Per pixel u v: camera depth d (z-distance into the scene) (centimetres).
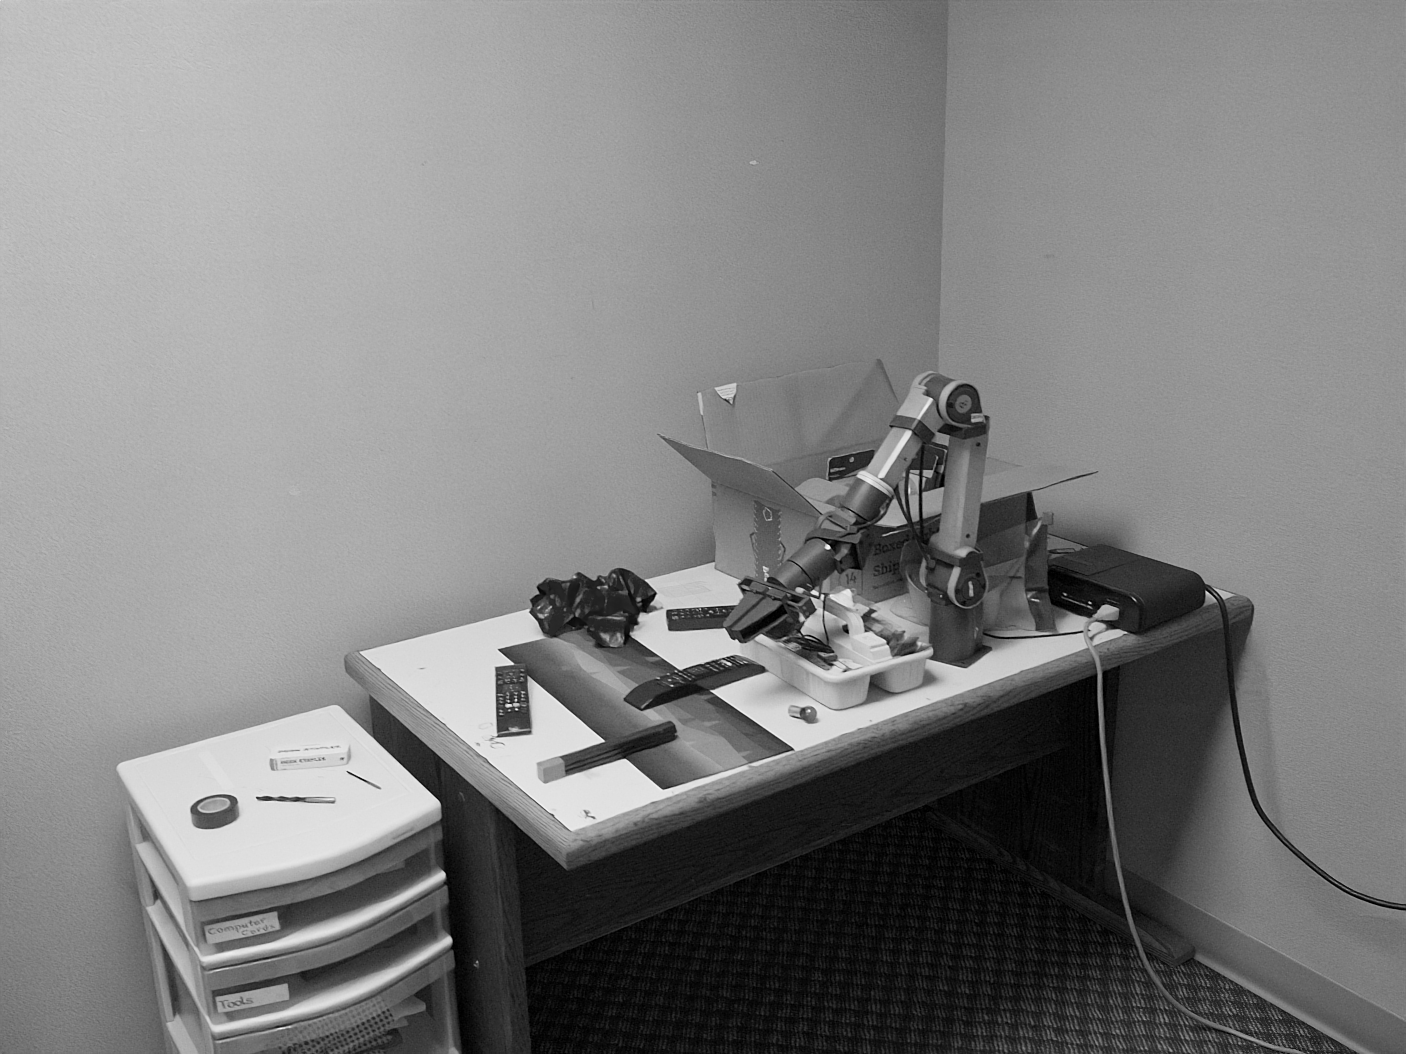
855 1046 239.5
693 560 263.9
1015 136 259.1
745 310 256.6
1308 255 215.3
